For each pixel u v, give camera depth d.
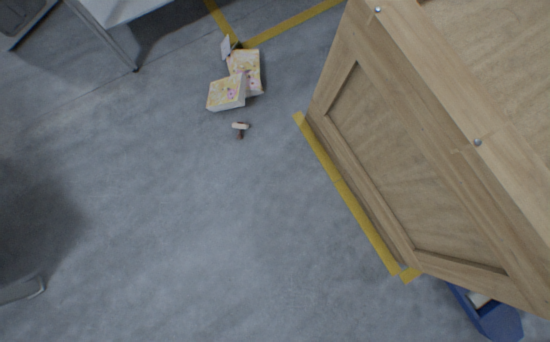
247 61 1.084
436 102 0.436
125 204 1.038
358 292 0.992
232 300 0.979
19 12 1.077
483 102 0.430
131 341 0.947
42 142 1.078
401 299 0.991
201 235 1.021
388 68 0.497
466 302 0.923
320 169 1.079
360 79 0.629
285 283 0.994
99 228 1.019
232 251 1.012
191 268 0.998
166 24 1.191
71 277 0.984
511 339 0.903
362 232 1.034
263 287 0.990
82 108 1.109
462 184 0.481
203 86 1.138
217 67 1.156
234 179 1.064
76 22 1.185
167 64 1.154
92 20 0.841
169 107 1.117
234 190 1.056
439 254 0.717
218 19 1.200
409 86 0.473
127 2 0.947
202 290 0.984
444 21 0.480
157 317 0.964
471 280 0.617
